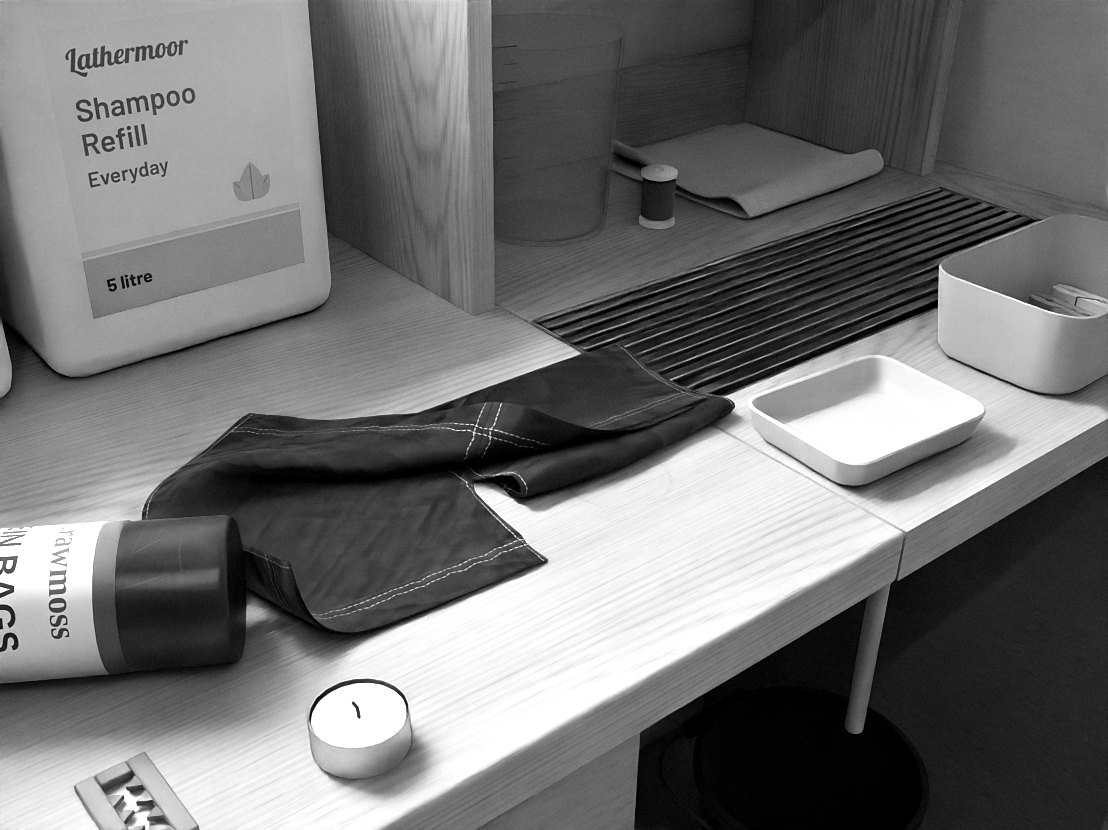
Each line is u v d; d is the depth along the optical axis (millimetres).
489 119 740
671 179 918
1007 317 702
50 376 716
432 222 799
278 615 529
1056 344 687
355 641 515
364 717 457
